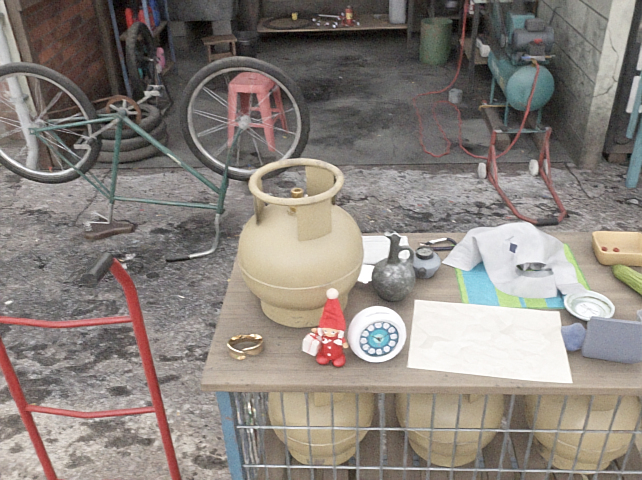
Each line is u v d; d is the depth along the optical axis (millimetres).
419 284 1420
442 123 4635
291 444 1487
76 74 4624
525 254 1403
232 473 1358
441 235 1588
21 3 3704
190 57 6325
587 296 1334
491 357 1213
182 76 5819
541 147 4177
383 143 4378
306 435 1447
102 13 4942
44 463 1682
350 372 1196
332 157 4220
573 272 1419
